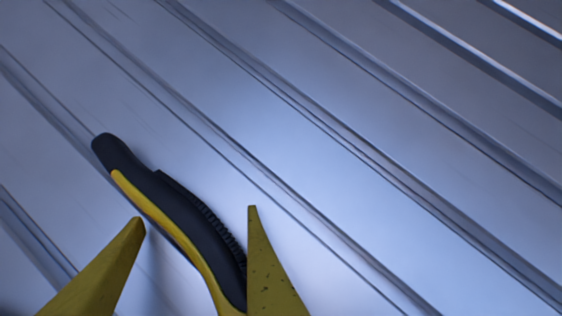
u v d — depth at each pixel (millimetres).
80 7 162
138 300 115
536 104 158
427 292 119
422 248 124
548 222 129
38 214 125
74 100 143
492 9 177
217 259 100
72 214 125
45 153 134
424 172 135
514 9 170
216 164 134
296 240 124
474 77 153
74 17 174
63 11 176
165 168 133
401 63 155
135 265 119
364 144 142
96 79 147
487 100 149
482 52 159
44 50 152
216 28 160
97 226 124
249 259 89
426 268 122
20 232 127
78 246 121
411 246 125
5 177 130
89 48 153
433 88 150
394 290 130
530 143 142
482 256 124
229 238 109
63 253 120
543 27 166
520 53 159
